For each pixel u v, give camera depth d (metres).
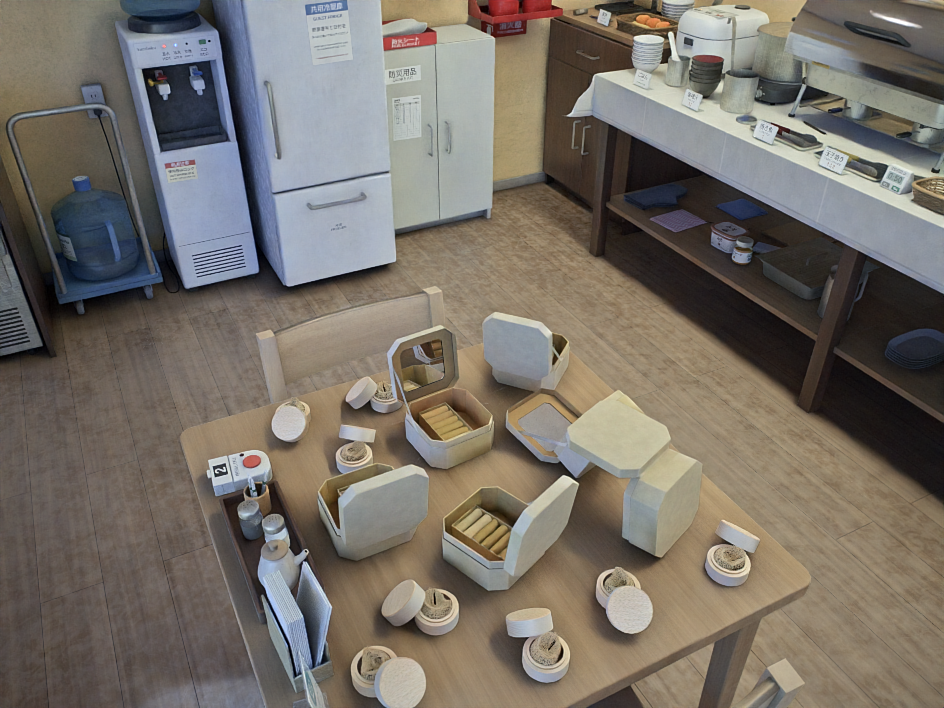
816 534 2.199
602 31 3.454
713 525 1.264
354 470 1.283
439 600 1.116
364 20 2.812
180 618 1.976
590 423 1.231
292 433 1.411
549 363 1.468
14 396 2.713
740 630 1.245
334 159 3.026
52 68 2.952
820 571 2.094
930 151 2.439
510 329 1.448
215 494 1.313
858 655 1.888
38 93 2.972
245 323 3.090
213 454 1.403
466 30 3.479
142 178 3.299
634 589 1.095
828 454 2.468
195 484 1.342
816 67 2.548
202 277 3.256
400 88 3.296
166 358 2.897
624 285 3.329
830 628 1.950
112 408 2.659
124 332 3.039
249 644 1.087
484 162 3.666
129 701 1.794
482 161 3.658
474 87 3.449
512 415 1.432
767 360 2.882
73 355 2.913
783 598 1.152
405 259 3.519
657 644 1.086
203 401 2.689
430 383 1.460
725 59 3.003
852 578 2.075
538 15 3.496
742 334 3.022
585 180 3.836
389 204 3.234
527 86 3.912
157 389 2.744
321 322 1.626
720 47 2.973
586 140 3.741
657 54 3.039
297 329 1.600
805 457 2.457
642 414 1.253
